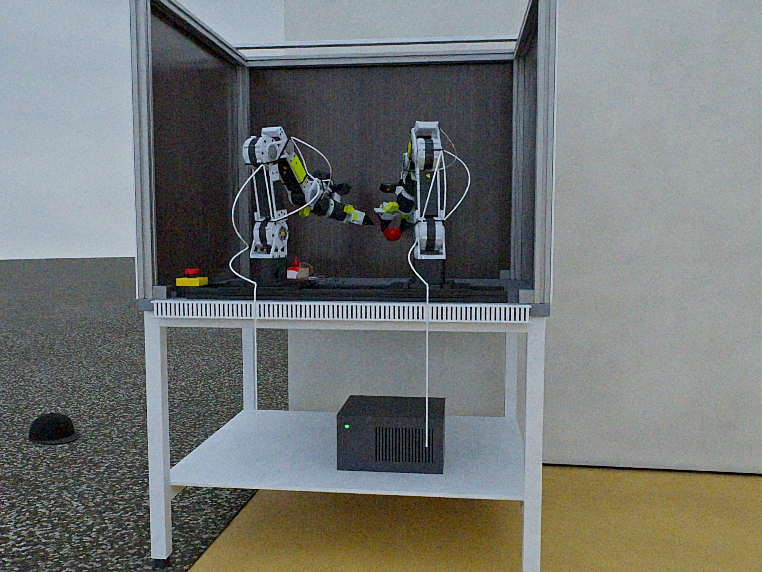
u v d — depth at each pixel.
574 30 2.693
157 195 2.018
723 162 2.656
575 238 2.759
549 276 1.774
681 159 2.677
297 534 2.211
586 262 2.761
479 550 2.101
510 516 2.351
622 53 2.675
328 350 2.945
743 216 2.662
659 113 2.674
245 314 1.845
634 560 2.038
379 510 2.401
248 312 1.842
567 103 2.720
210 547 2.120
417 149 1.919
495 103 2.648
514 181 2.626
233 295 1.887
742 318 2.694
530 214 2.305
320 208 2.165
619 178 2.716
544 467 2.839
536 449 1.826
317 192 1.954
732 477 2.724
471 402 2.875
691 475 2.746
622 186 2.716
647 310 2.742
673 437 2.769
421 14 2.772
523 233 2.559
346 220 2.225
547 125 1.746
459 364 2.869
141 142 1.877
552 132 1.743
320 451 2.272
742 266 2.678
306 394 2.975
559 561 2.031
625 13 2.661
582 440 2.822
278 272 1.942
